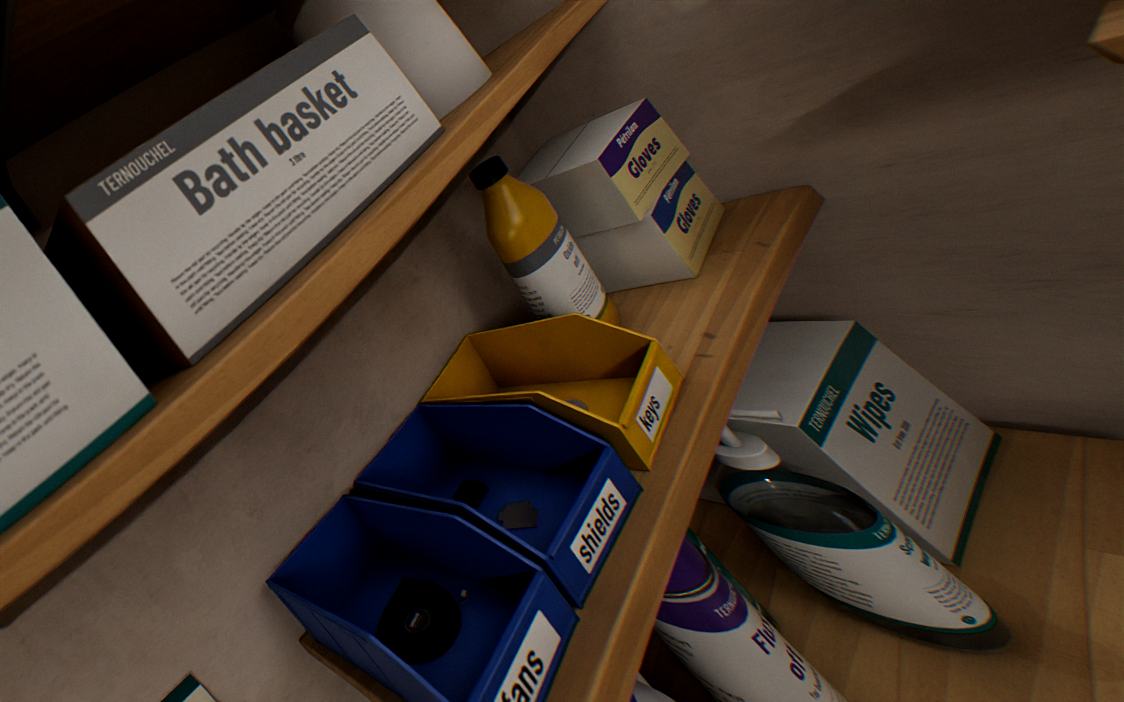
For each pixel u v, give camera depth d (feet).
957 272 1.399
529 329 1.405
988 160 1.277
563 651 0.827
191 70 1.634
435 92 1.262
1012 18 1.171
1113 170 1.213
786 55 1.348
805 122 1.391
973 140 1.272
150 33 1.269
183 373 0.823
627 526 0.931
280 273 0.889
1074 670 1.158
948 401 1.466
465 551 1.027
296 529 1.370
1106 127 1.190
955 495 1.373
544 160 1.702
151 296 0.827
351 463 1.461
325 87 1.006
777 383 1.436
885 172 1.363
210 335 0.836
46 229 1.390
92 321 0.758
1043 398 1.458
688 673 1.352
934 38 1.224
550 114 1.899
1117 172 1.213
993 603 1.252
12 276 0.743
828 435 1.338
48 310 0.745
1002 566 1.289
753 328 1.150
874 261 1.465
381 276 1.643
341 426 1.480
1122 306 1.310
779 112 1.409
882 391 1.425
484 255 1.808
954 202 1.335
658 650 1.414
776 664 1.093
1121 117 1.176
